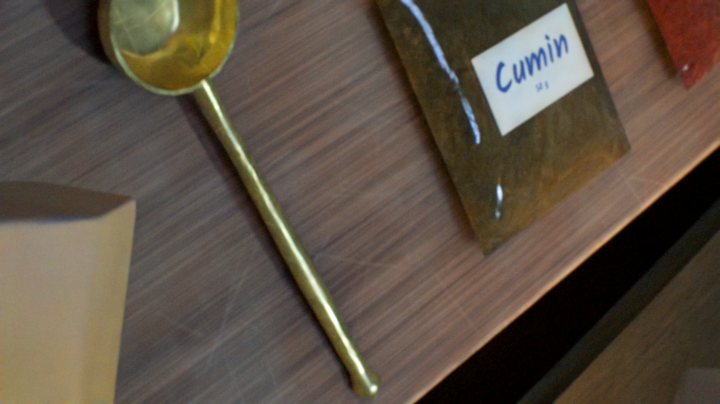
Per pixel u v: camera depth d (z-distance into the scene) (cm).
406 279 41.5
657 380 105.0
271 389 38.6
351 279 40.3
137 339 36.2
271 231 37.6
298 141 39.3
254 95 38.4
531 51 42.1
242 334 38.1
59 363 12.3
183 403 36.9
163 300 36.6
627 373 103.0
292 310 39.1
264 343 38.5
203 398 37.3
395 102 41.3
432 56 40.4
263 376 38.4
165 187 36.7
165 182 36.7
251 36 38.4
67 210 12.2
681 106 49.0
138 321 36.2
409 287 41.5
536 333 134.9
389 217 41.1
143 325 36.3
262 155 38.5
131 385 36.0
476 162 41.3
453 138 41.1
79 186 35.2
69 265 12.0
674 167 48.7
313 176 39.6
